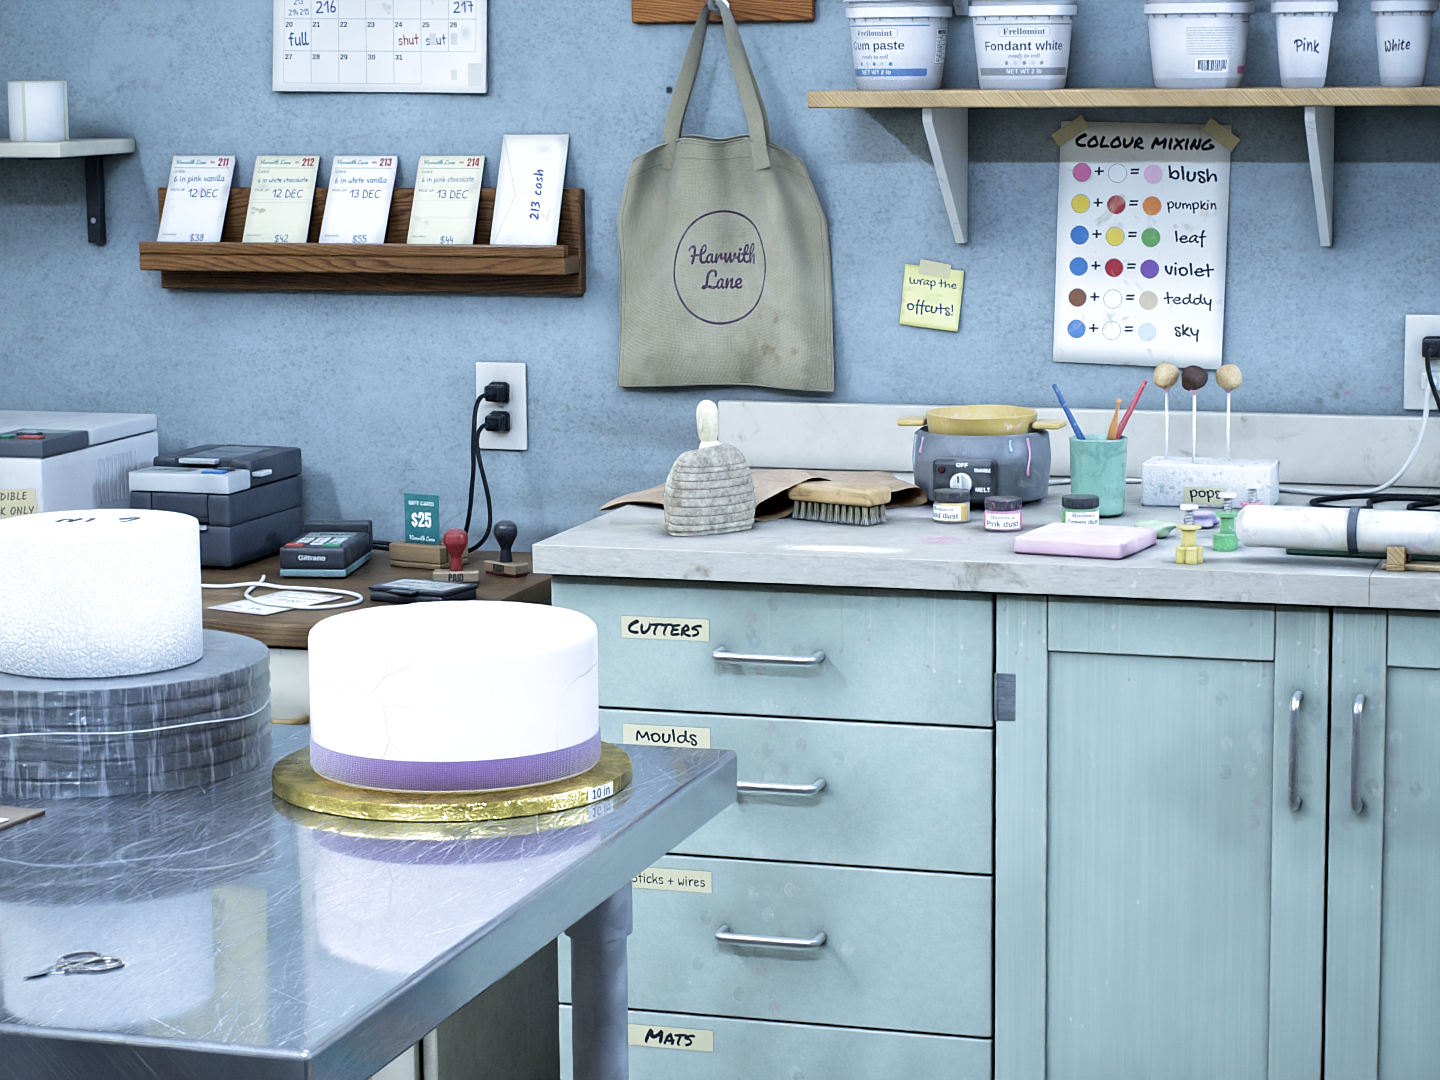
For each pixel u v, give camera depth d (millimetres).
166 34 4327
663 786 2267
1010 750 3419
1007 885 3442
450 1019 3836
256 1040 1691
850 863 3496
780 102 4092
